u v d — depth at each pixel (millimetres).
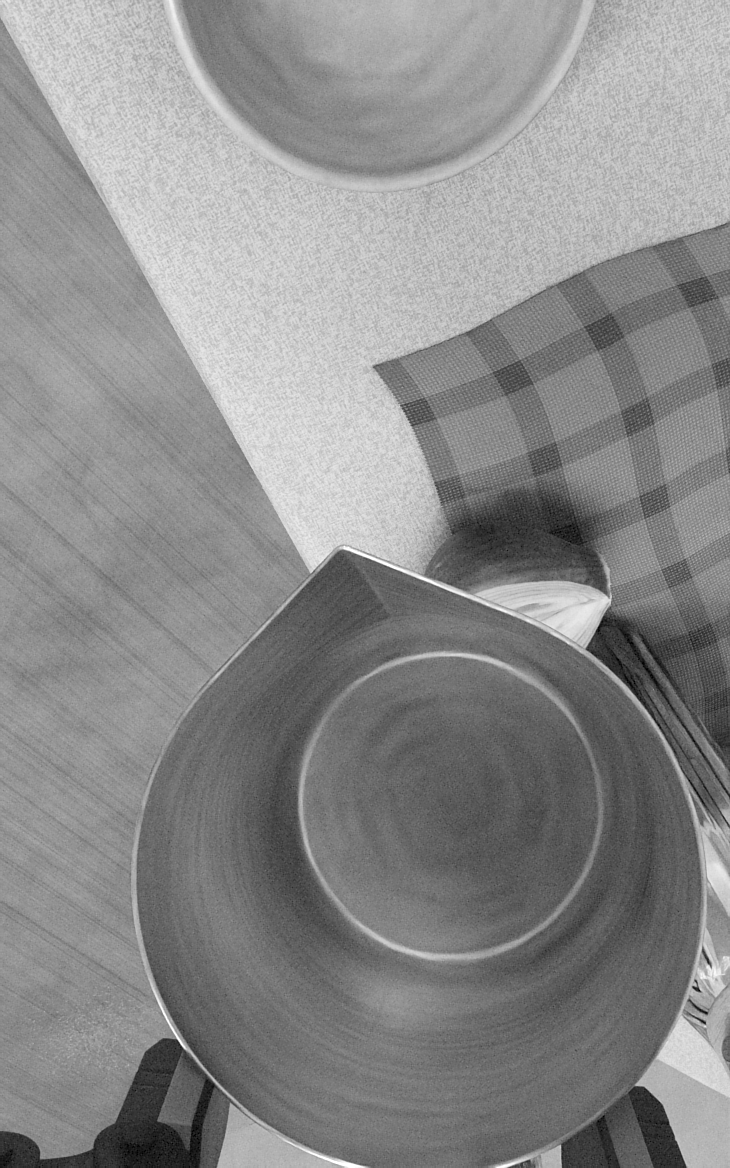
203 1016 198
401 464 492
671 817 199
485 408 485
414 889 288
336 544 506
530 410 488
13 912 1759
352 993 266
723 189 456
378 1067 222
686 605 555
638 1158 177
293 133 361
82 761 1640
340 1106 201
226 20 359
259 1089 193
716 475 522
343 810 291
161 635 1558
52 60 393
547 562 467
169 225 426
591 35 419
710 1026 396
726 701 591
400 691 291
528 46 362
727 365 495
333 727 293
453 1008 269
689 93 435
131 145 410
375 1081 215
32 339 1329
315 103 377
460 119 371
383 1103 206
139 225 425
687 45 426
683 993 179
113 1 387
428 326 463
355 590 217
